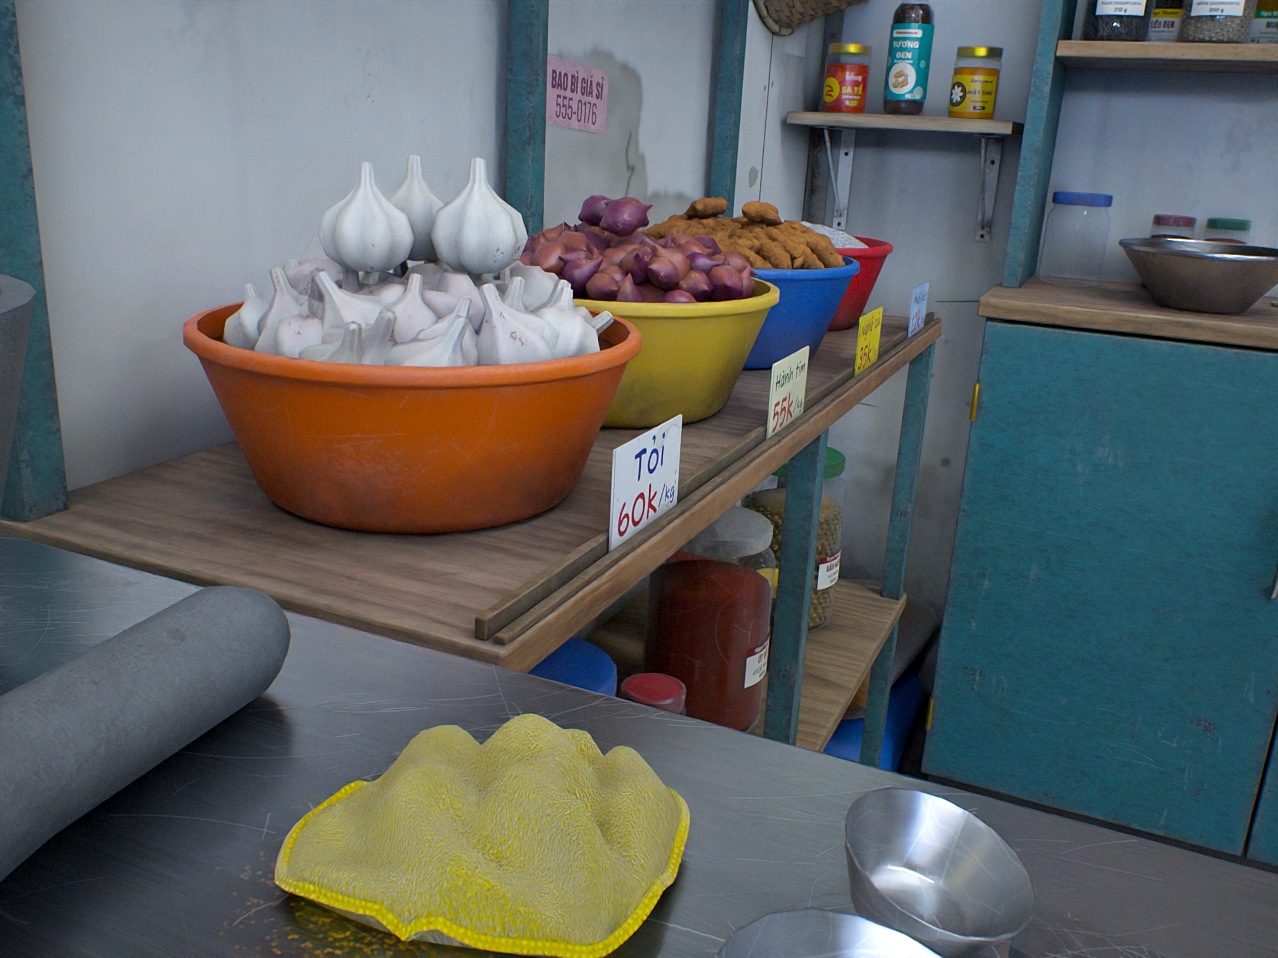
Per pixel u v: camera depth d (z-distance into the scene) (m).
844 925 0.197
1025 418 1.443
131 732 0.260
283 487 0.564
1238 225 1.531
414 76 0.838
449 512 0.556
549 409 0.548
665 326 0.737
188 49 0.643
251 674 0.302
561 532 0.582
